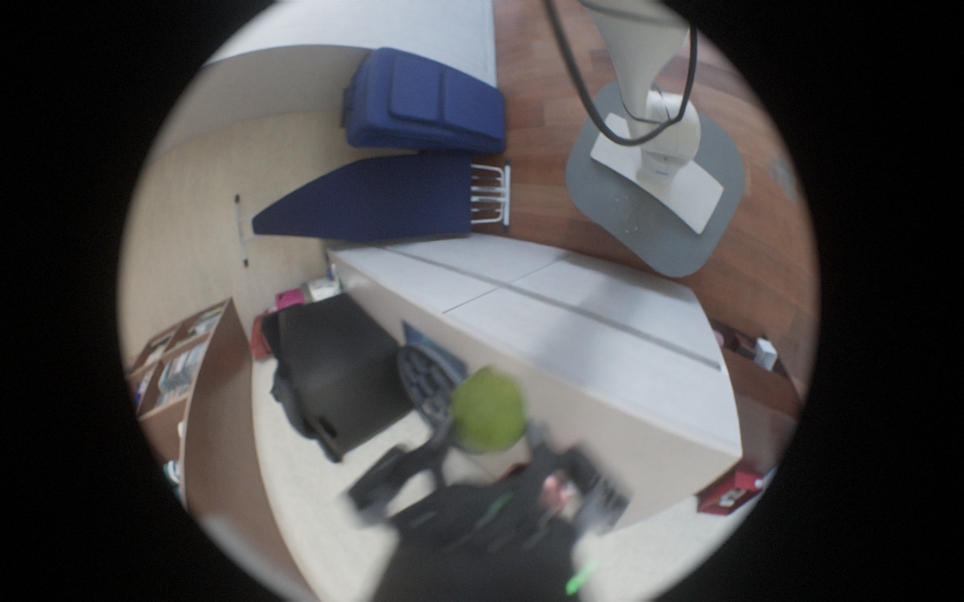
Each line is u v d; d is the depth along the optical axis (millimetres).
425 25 386
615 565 130
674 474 122
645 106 114
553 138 727
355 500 61
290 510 238
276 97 380
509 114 803
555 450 103
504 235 1089
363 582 128
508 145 883
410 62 402
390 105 451
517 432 130
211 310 551
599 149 413
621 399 188
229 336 528
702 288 487
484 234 1123
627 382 209
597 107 362
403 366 500
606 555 170
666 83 267
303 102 533
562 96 601
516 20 454
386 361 500
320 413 380
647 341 276
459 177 846
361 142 559
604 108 350
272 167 645
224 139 348
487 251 772
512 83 707
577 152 465
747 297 322
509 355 274
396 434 562
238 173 507
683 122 99
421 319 407
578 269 609
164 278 271
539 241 964
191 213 352
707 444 93
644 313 360
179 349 260
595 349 273
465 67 607
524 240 1018
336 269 859
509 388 142
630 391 195
